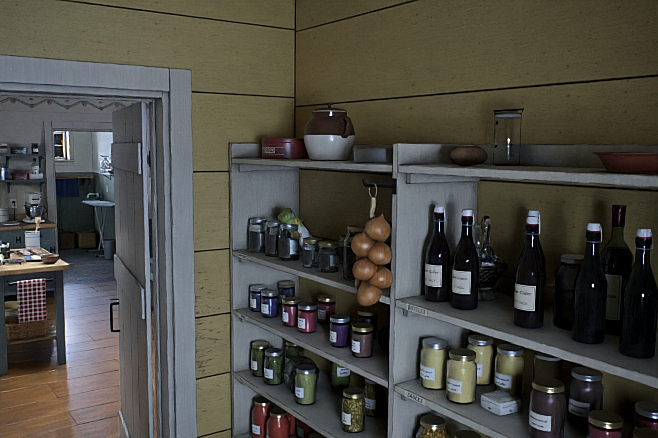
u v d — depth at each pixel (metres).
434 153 1.876
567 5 1.708
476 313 1.692
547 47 1.766
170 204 2.555
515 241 1.893
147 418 2.800
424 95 2.180
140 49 2.429
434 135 2.141
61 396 4.796
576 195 1.719
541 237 1.817
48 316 7.018
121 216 3.324
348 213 2.559
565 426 1.596
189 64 2.544
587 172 1.348
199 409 2.714
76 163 11.949
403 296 1.861
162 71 2.467
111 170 10.388
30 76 2.208
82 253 11.107
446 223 1.931
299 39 2.777
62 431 4.211
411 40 2.206
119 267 3.363
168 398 2.630
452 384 1.731
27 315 5.204
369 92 2.408
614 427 1.381
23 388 4.946
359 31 2.436
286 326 2.462
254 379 2.655
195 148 2.592
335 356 2.114
